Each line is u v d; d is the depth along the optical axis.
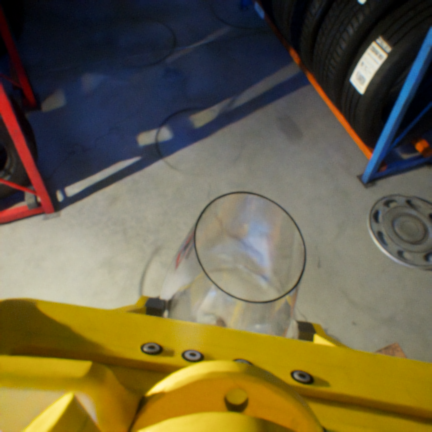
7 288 1.694
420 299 1.779
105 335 0.145
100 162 2.123
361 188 2.129
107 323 0.154
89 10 2.945
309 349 0.159
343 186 2.129
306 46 2.260
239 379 0.104
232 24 2.966
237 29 2.933
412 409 0.132
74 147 2.173
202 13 3.026
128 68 2.595
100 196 1.995
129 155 2.165
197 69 2.636
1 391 0.098
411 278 1.836
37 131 2.223
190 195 2.034
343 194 2.098
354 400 0.132
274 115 2.423
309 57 2.313
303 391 0.132
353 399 0.132
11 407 0.098
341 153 2.270
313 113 2.454
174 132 2.288
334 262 1.859
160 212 1.961
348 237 1.944
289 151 2.256
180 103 2.434
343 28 1.885
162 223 1.925
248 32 2.919
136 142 2.224
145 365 0.133
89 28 2.817
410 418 0.130
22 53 2.605
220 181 2.099
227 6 3.104
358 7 1.836
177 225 1.924
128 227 1.900
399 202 2.060
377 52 1.757
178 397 0.105
